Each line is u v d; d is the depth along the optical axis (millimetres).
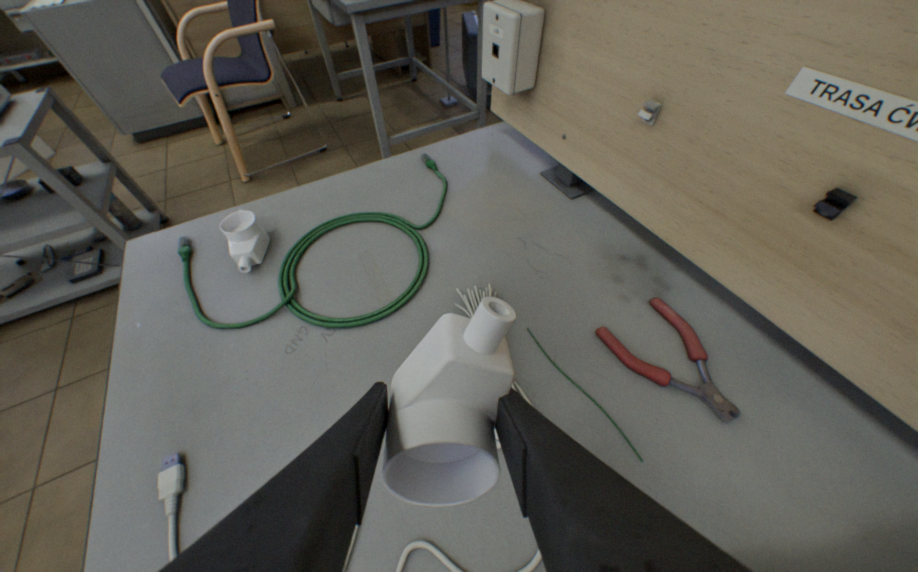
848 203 217
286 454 281
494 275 388
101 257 1433
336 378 320
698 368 306
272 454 282
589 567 52
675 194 321
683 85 279
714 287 363
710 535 236
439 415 113
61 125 2432
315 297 381
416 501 124
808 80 213
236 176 1922
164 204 1793
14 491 981
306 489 70
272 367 331
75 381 1188
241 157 1790
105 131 2341
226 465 278
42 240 1175
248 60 1857
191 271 415
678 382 295
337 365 328
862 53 190
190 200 1804
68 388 1171
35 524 928
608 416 286
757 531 236
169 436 295
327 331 353
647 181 343
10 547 898
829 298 247
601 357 320
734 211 281
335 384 317
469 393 117
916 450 261
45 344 1287
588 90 363
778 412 283
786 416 280
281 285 388
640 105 318
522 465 86
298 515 63
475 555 235
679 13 261
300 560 54
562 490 68
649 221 359
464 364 109
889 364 232
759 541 232
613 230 423
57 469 1012
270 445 286
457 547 238
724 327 333
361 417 103
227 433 294
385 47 2724
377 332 349
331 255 420
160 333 361
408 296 369
